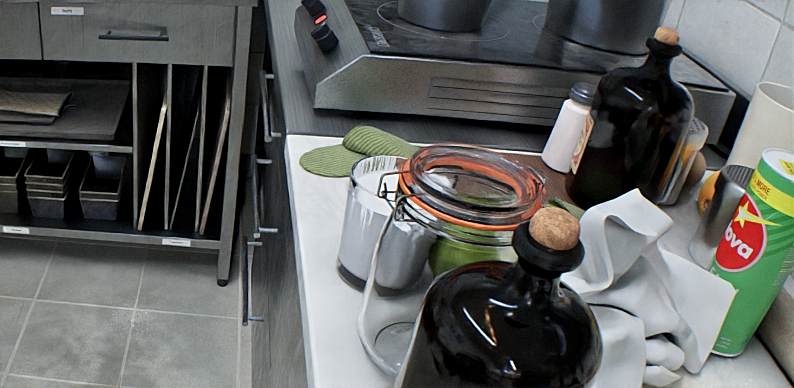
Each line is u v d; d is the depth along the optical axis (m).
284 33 1.187
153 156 1.790
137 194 1.893
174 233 1.926
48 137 1.858
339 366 0.517
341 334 0.547
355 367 0.515
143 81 1.838
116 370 1.718
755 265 0.439
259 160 1.405
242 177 2.507
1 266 2.098
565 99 0.802
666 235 0.642
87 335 1.829
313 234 0.667
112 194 1.924
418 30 0.898
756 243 0.434
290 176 0.778
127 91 2.073
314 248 0.647
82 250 2.156
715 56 0.864
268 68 1.946
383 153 0.766
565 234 0.304
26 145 1.862
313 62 0.921
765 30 0.742
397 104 0.855
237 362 1.727
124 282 2.014
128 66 2.249
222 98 1.918
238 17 1.514
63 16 1.587
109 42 1.605
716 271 0.477
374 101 0.858
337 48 0.898
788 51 0.697
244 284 1.403
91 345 1.797
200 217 1.990
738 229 0.451
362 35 0.881
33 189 1.954
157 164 2.265
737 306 0.460
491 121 0.875
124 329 1.845
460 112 0.843
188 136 1.950
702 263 0.591
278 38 1.165
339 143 0.828
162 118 1.721
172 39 1.573
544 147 0.811
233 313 1.883
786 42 0.700
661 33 0.569
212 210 2.020
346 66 0.840
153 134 2.241
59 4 1.571
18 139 1.866
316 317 0.566
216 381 1.674
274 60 1.111
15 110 1.931
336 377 0.508
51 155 2.122
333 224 0.680
